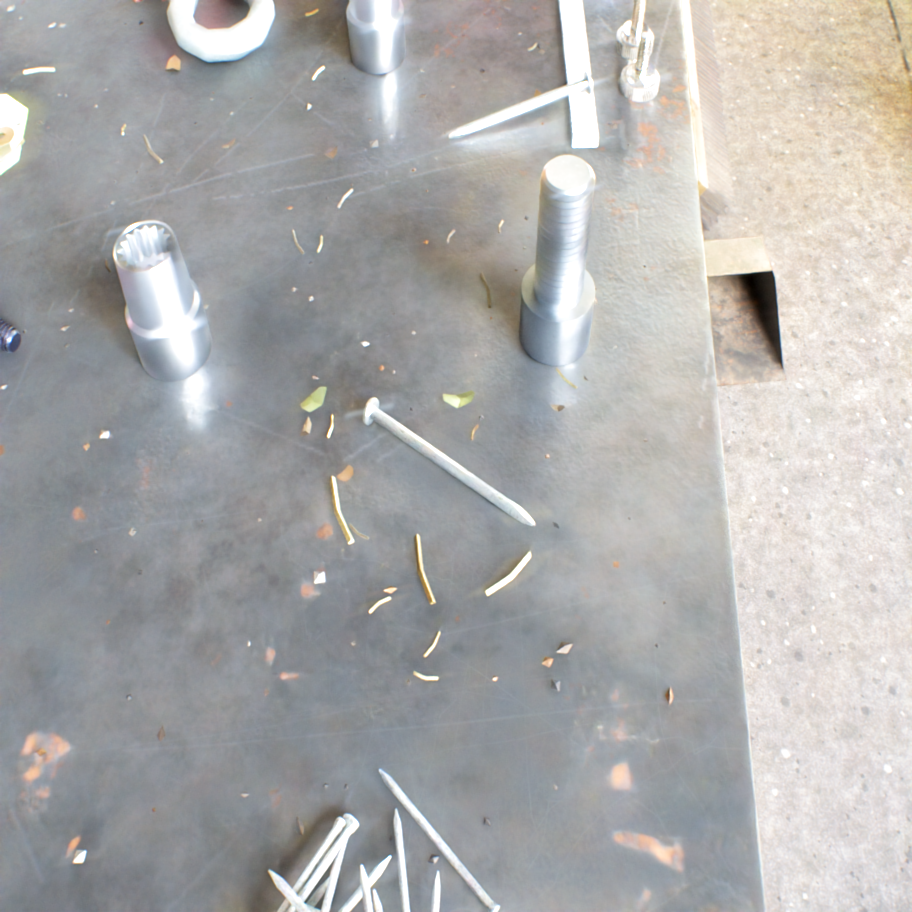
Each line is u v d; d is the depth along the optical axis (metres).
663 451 0.331
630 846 0.259
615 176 0.411
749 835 0.260
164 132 0.434
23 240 0.397
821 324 1.583
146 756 0.275
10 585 0.307
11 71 0.463
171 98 0.448
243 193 0.410
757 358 1.540
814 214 1.731
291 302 0.374
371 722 0.279
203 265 0.386
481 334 0.362
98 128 0.437
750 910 0.249
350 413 0.343
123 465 0.332
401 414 0.342
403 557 0.310
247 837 0.262
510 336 0.362
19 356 0.361
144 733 0.279
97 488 0.327
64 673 0.290
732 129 1.870
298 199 0.407
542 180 0.312
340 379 0.352
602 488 0.323
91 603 0.303
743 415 1.483
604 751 0.273
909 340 1.560
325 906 0.245
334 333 0.364
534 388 0.347
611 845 0.259
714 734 0.275
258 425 0.341
